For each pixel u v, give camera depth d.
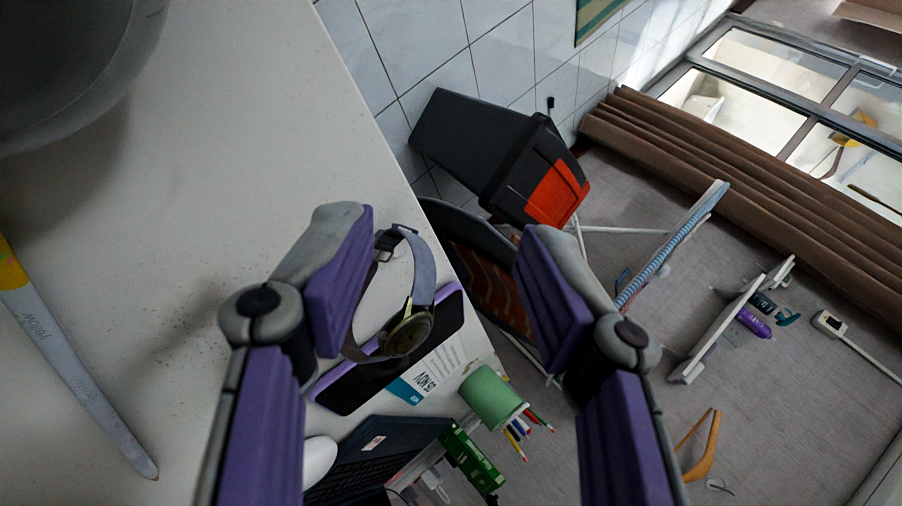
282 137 0.100
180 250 0.101
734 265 1.193
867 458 0.853
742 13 1.602
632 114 1.369
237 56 0.075
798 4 1.510
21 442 0.098
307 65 0.089
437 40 0.747
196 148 0.084
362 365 0.232
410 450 0.546
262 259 0.129
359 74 0.693
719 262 1.215
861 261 0.882
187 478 0.192
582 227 1.156
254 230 0.117
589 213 1.453
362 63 0.678
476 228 0.448
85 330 0.093
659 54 1.480
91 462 0.128
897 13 1.191
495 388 0.494
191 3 0.061
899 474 0.750
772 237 1.059
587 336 0.054
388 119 0.838
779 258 1.144
